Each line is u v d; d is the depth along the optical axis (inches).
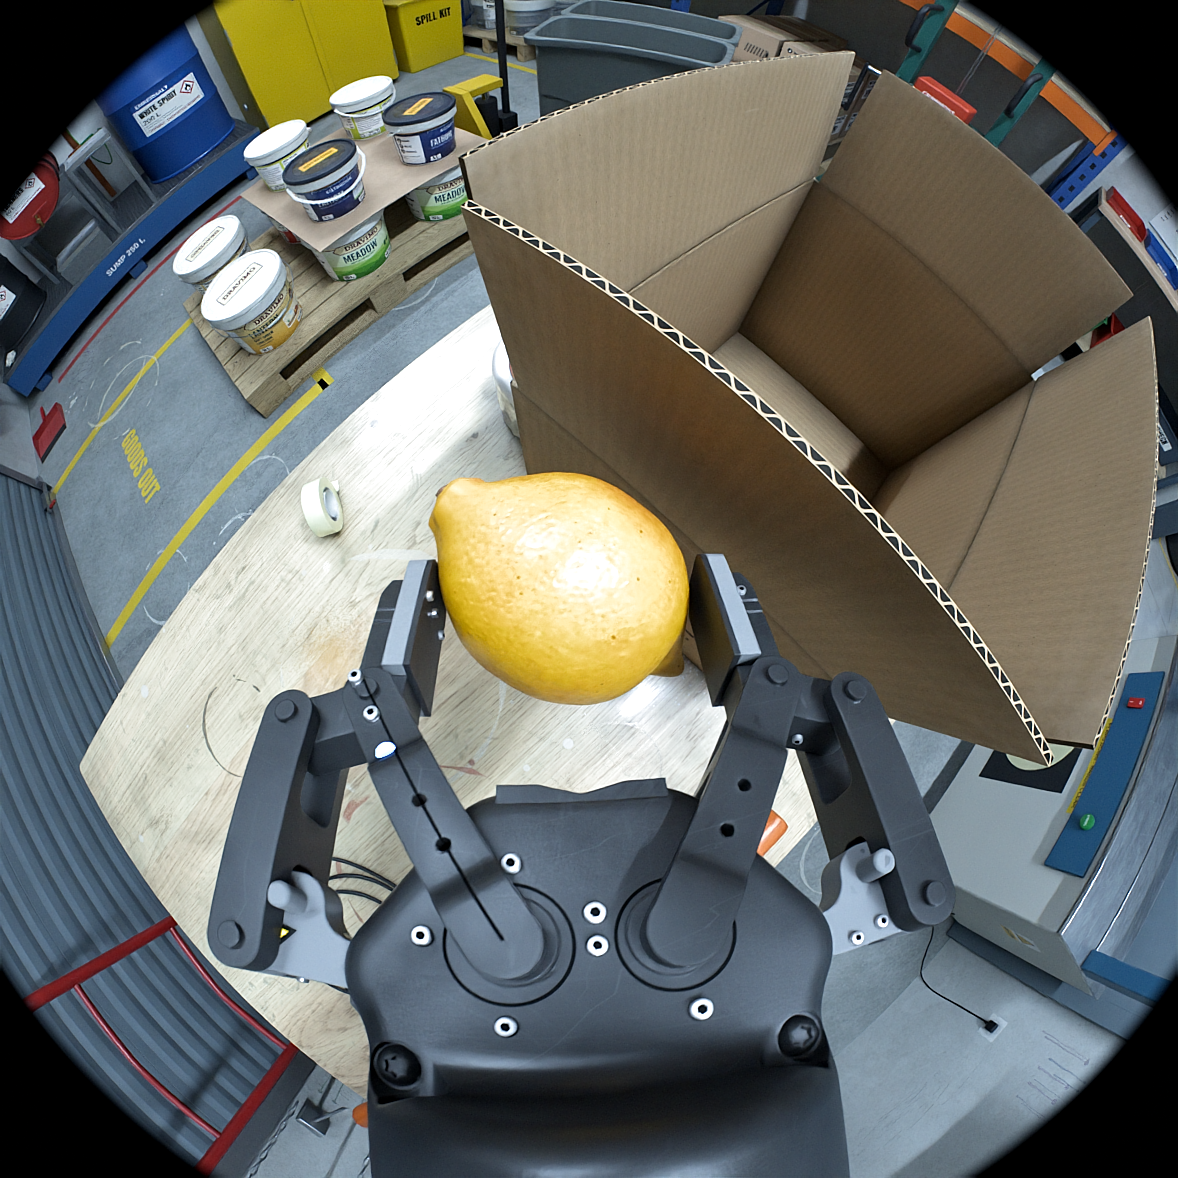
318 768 3.74
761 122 6.89
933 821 45.28
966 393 12.86
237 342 46.11
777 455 4.22
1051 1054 19.15
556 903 2.65
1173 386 48.83
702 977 2.31
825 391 18.59
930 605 3.92
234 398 54.20
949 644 4.07
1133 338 5.77
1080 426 6.92
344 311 50.79
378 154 44.17
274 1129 17.53
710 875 2.53
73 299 46.34
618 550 4.44
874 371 15.63
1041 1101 14.82
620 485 9.10
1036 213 6.45
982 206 7.59
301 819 3.08
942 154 7.22
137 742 15.55
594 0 28.61
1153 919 19.49
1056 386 8.66
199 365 54.82
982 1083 23.29
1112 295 6.14
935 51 38.92
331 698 3.81
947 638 4.03
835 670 7.86
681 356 4.08
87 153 26.57
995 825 36.24
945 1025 35.47
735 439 4.59
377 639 4.31
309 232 41.49
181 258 41.08
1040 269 7.57
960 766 51.89
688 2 42.84
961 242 8.98
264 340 46.67
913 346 13.29
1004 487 8.85
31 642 33.51
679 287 10.97
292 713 3.39
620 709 17.15
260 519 17.44
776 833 14.41
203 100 38.88
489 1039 1.99
